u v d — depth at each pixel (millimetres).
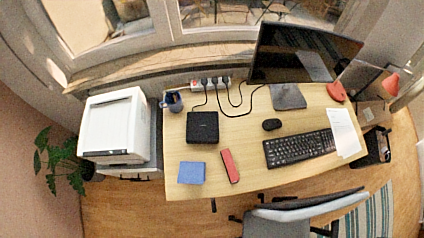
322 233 654
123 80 876
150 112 894
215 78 791
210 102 802
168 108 761
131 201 1234
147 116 836
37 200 610
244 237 762
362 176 1255
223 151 658
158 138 904
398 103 1327
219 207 1234
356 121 757
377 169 1262
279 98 797
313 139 694
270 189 1285
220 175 661
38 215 555
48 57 519
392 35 457
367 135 1080
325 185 1264
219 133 696
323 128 741
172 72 886
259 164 677
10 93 443
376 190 1152
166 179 653
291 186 1286
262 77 637
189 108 789
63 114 964
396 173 1184
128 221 1154
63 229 783
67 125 1145
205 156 694
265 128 715
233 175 609
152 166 791
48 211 693
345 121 756
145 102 822
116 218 1155
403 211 876
